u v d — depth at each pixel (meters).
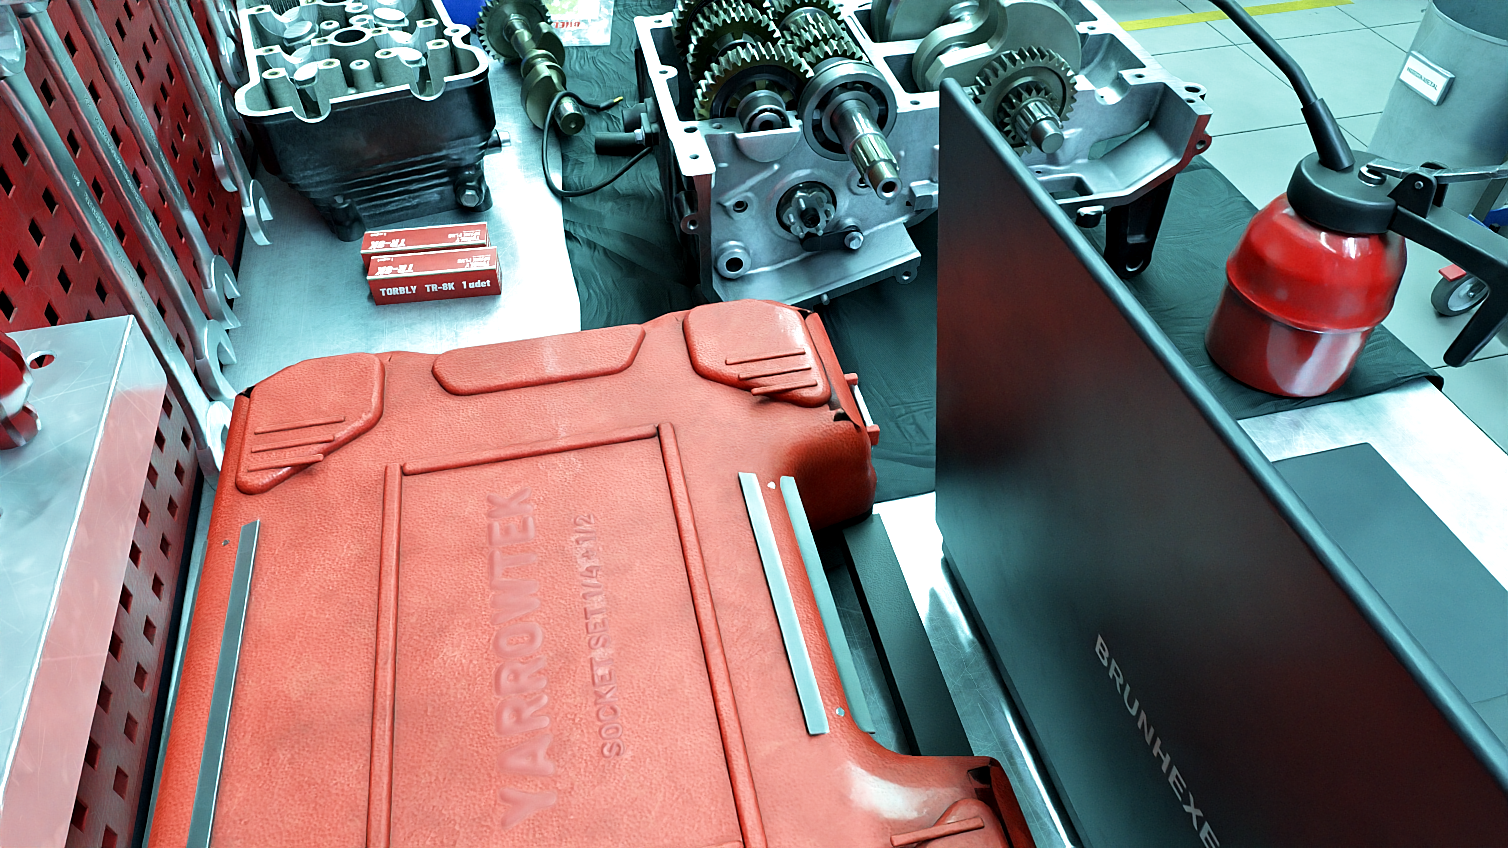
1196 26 3.104
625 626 0.414
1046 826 0.467
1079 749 0.412
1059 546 0.372
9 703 0.292
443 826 0.357
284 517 0.454
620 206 0.819
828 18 0.701
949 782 0.368
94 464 0.359
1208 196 0.822
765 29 0.690
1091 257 0.291
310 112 0.795
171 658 0.620
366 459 0.478
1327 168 0.600
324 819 0.359
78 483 0.351
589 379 0.516
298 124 0.719
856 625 0.543
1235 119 2.710
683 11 0.718
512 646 0.407
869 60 0.707
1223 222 0.799
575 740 0.379
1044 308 0.328
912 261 0.686
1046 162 0.709
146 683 0.503
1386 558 0.547
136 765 0.478
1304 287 0.607
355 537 0.446
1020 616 0.444
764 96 0.640
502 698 0.391
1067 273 0.303
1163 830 0.346
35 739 0.293
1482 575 0.539
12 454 0.361
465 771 0.371
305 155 0.736
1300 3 3.217
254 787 0.367
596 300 0.734
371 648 0.407
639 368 0.522
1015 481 0.402
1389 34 3.063
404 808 0.361
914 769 0.372
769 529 0.448
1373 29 3.087
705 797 0.364
